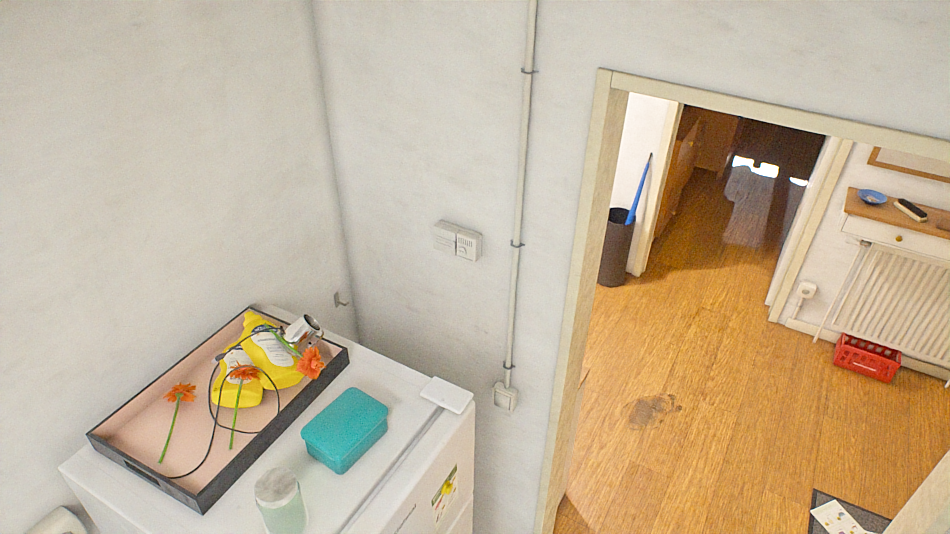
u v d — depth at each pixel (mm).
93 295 1163
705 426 3067
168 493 1113
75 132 1039
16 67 932
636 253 3936
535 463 1928
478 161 1406
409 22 1301
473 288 1642
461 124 1374
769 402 3200
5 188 972
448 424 1265
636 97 3392
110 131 1091
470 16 1222
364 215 1706
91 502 1167
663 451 2943
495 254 1535
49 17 949
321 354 1396
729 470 2869
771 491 2788
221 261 1416
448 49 1288
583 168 1278
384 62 1390
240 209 1415
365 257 1804
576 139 1250
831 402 3212
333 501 1118
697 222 4544
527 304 1572
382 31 1347
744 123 5366
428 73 1346
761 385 3292
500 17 1192
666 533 2615
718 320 3694
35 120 979
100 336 1204
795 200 4833
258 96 1356
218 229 1378
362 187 1649
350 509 1107
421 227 1617
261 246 1514
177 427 1227
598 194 1321
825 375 3362
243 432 1198
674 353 3465
